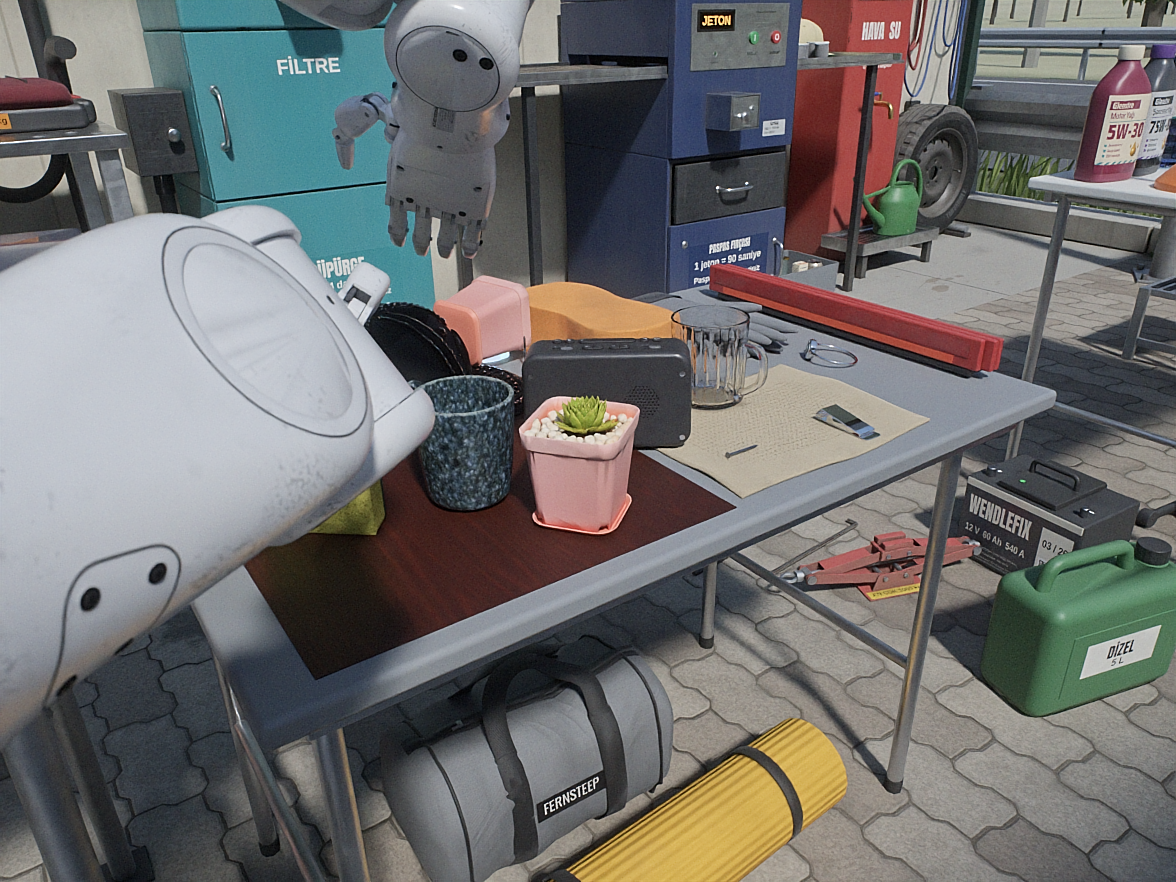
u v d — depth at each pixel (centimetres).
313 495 21.1
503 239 316.7
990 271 372.0
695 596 166.2
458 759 105.0
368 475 27.8
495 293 99.5
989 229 444.4
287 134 218.8
